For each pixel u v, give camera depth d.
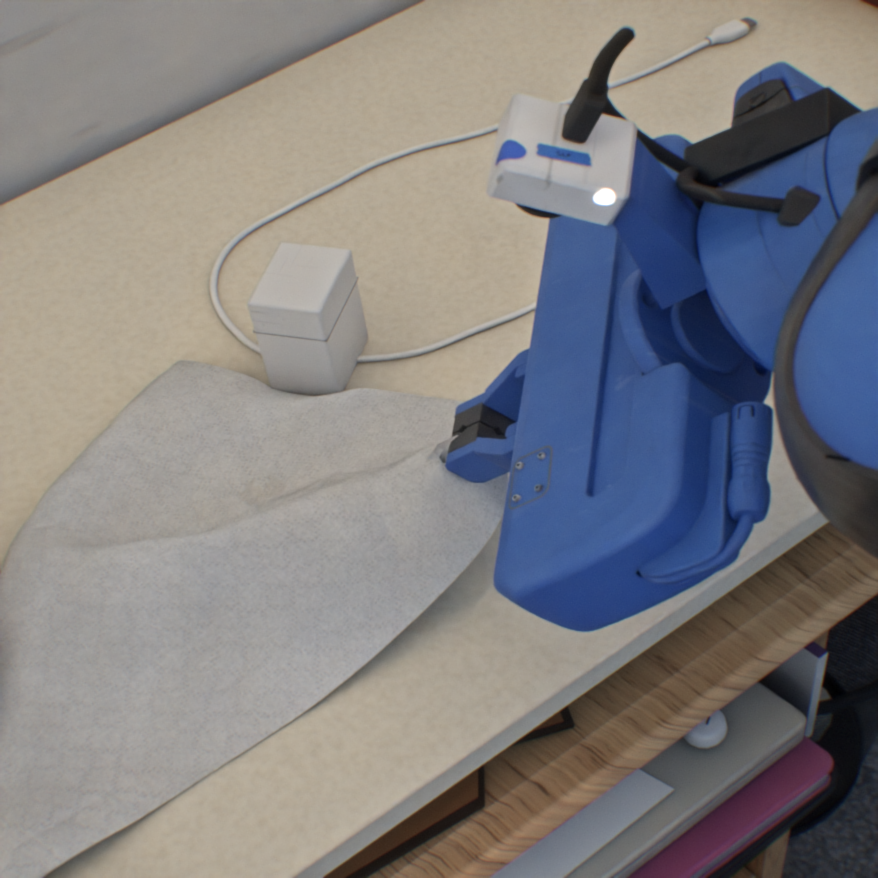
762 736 0.757
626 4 0.911
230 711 0.616
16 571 0.642
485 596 0.648
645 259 0.505
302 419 0.707
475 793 0.648
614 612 0.524
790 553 0.721
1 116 0.811
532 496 0.540
